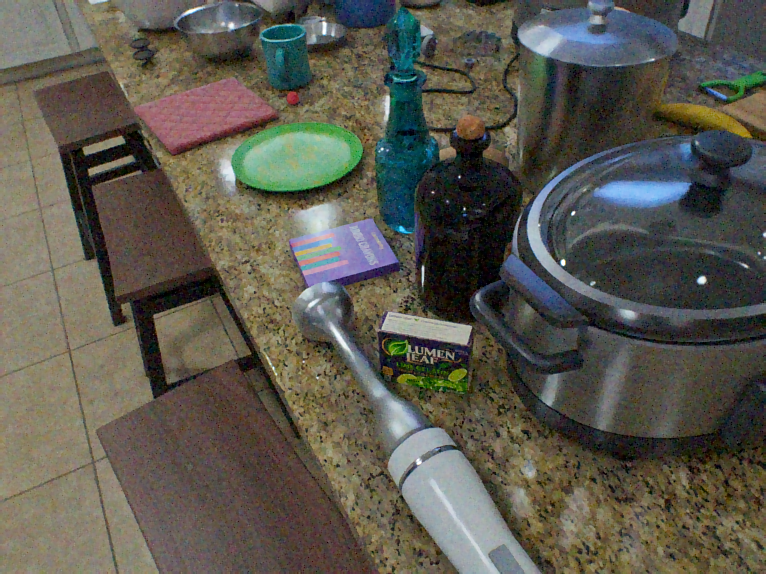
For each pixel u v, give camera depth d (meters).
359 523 0.508
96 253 1.853
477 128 0.557
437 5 1.432
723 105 1.010
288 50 1.079
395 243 0.780
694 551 0.477
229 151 0.973
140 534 1.472
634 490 0.517
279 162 0.926
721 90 1.050
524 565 0.428
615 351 0.443
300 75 1.117
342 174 0.875
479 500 0.462
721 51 1.171
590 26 0.727
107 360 1.896
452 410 0.588
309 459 1.605
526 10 1.110
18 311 2.081
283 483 0.888
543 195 0.534
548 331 0.477
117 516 1.509
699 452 0.541
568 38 0.712
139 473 0.901
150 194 1.449
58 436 1.694
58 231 2.416
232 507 0.864
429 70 1.164
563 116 0.743
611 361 0.452
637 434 0.500
